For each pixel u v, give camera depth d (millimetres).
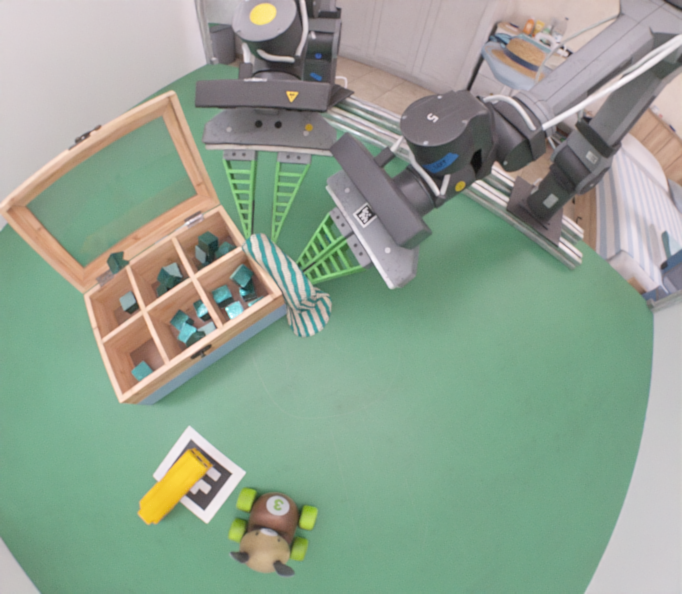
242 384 330
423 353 371
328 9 357
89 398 286
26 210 176
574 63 164
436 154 204
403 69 2130
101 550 197
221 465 286
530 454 322
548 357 386
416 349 372
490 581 239
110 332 293
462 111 186
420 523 279
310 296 307
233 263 337
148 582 194
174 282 330
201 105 202
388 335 376
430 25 1646
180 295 309
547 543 261
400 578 243
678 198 1348
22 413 247
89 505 223
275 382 336
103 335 271
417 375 358
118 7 314
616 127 244
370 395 342
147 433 285
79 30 282
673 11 76
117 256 289
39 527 179
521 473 310
